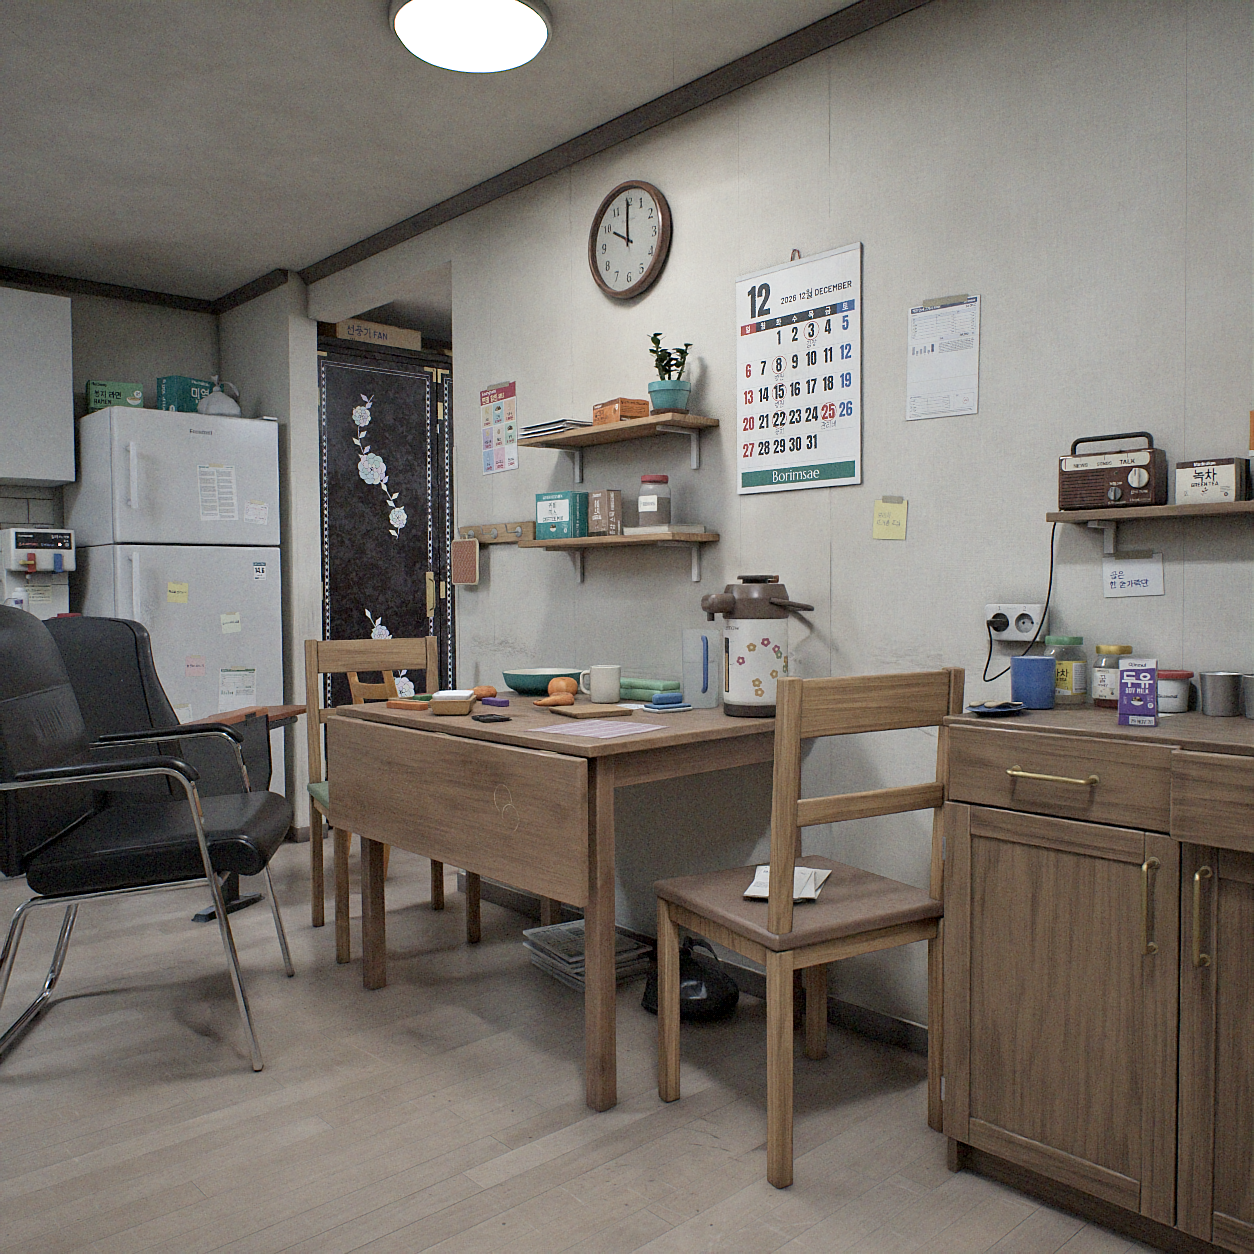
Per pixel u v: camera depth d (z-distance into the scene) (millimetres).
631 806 3060
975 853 1839
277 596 4349
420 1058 2388
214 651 4182
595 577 3144
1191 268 1927
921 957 2380
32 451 4078
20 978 2895
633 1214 1786
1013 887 1789
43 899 2293
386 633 4776
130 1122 2106
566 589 3243
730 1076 2288
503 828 2219
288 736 4471
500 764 2220
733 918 1944
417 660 3472
